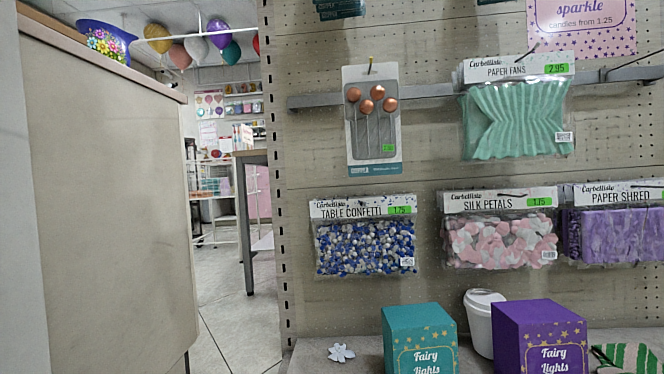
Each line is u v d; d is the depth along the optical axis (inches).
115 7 91.55
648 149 21.39
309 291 23.35
